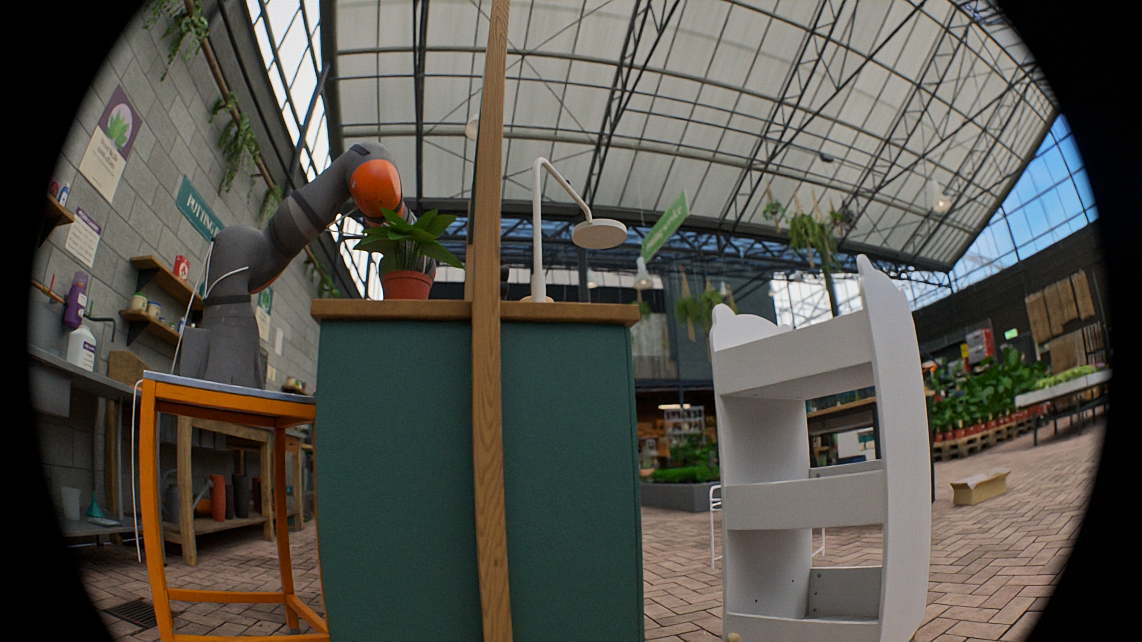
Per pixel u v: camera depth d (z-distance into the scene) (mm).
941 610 992
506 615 775
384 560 817
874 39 6134
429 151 7724
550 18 6025
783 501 908
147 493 636
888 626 682
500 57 1066
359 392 886
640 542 929
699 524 4229
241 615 1290
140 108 1809
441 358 937
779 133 8025
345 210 8130
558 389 971
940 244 10943
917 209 9776
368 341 913
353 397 881
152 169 2146
